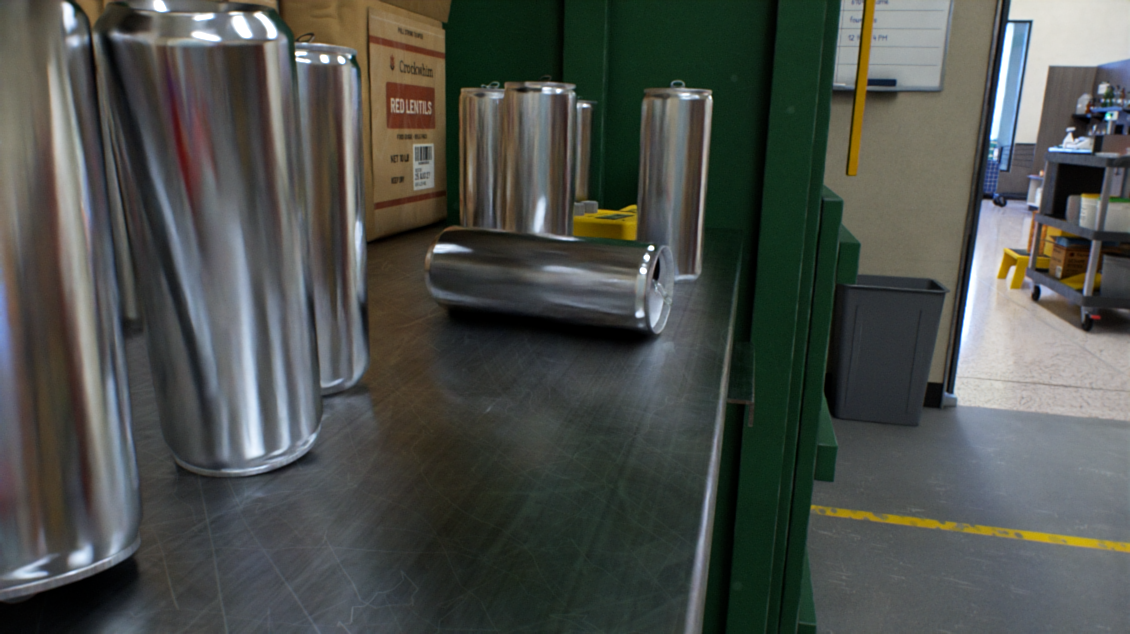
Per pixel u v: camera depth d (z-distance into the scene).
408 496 0.275
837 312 2.909
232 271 0.254
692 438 0.334
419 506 0.268
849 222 2.955
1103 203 4.144
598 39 1.069
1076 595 1.804
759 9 1.044
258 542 0.243
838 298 2.893
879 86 2.766
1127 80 9.955
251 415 0.276
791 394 1.149
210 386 0.268
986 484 2.372
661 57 1.085
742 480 1.163
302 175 0.269
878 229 2.938
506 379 0.405
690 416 0.360
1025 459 2.565
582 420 0.351
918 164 2.858
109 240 0.219
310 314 0.287
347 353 0.372
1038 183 11.363
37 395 0.195
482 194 0.738
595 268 0.479
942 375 3.003
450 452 0.313
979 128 2.784
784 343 1.104
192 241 0.246
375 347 0.455
